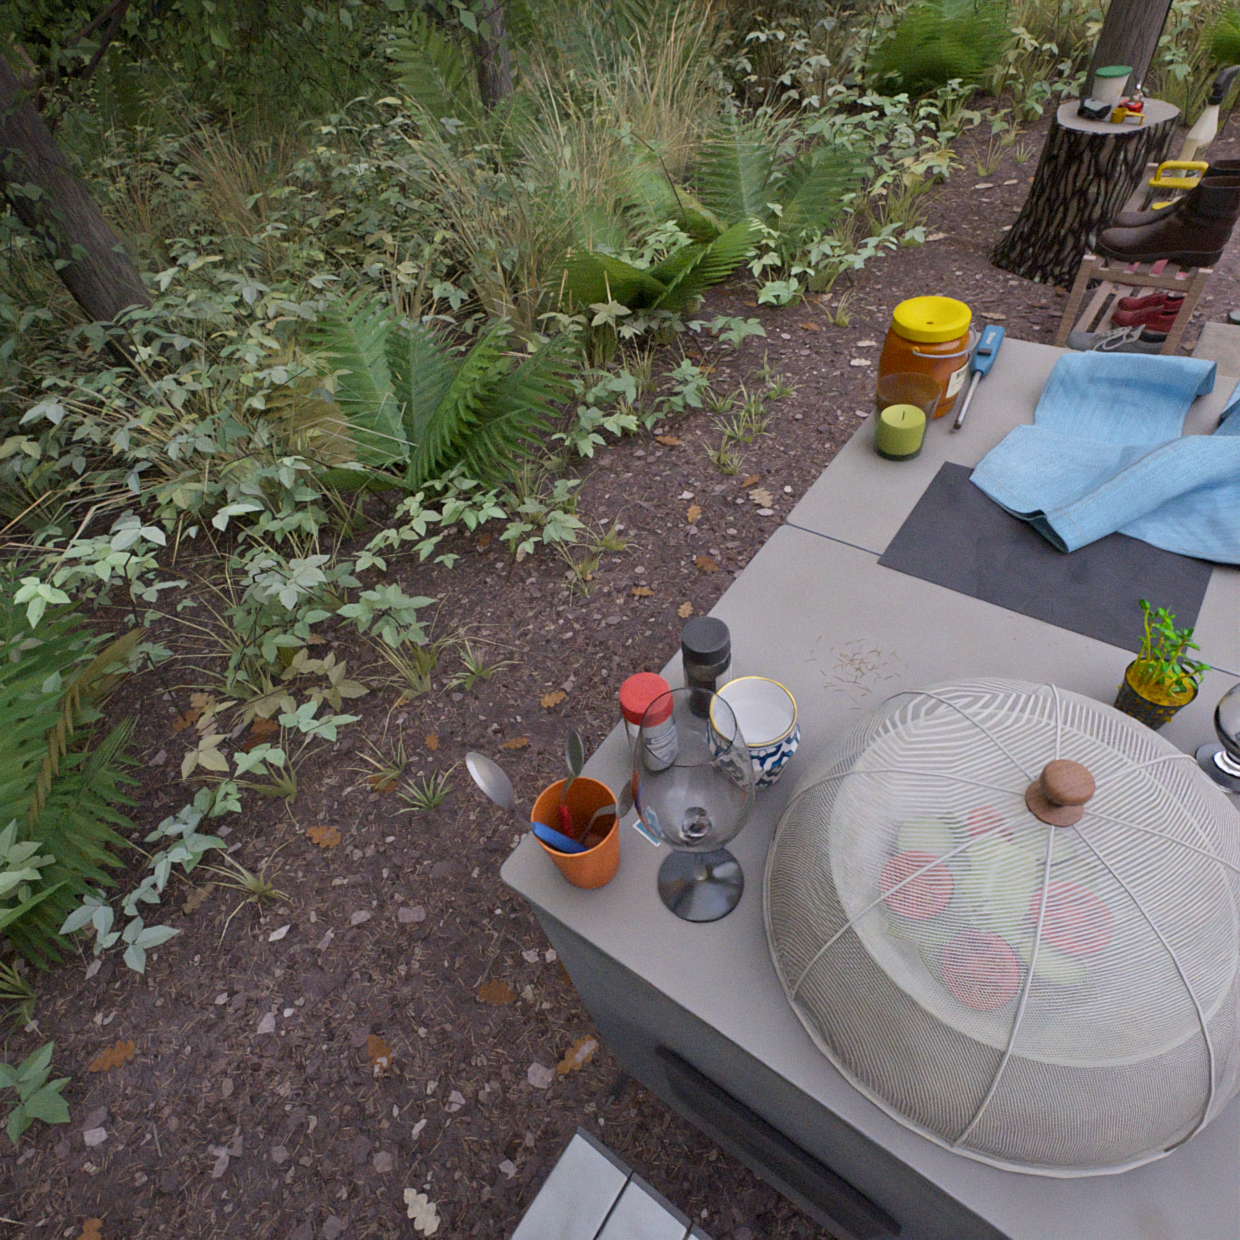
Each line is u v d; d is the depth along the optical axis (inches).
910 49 152.34
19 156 77.59
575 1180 19.91
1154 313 90.00
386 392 92.32
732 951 22.50
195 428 74.57
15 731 56.55
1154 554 30.64
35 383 111.48
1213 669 26.80
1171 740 25.20
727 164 122.68
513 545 81.51
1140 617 28.65
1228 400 36.58
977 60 144.56
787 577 32.38
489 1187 46.29
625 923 23.46
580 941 26.38
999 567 31.22
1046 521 32.24
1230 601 28.67
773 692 25.10
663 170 134.59
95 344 91.79
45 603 62.61
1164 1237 17.23
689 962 22.45
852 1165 25.86
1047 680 27.36
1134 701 24.73
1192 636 27.83
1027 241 110.83
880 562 32.24
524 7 192.40
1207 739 25.06
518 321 112.77
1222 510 30.52
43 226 83.88
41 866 56.21
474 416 81.62
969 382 40.27
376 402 92.09
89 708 60.29
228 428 74.59
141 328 85.36
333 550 81.74
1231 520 29.85
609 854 22.73
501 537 80.79
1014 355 41.44
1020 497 33.23
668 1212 19.21
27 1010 56.58
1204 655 27.23
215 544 85.24
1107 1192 17.84
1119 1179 17.97
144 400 96.42
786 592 31.81
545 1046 51.02
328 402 85.81
